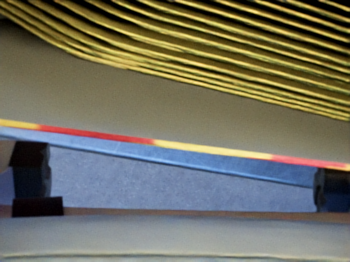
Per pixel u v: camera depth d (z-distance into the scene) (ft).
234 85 0.489
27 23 0.459
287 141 0.533
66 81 0.495
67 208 0.707
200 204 6.158
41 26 0.447
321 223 0.300
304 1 0.570
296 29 0.561
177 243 0.281
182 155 1.856
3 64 0.484
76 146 1.696
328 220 0.694
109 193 5.665
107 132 0.416
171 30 0.451
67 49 0.424
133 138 0.424
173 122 0.482
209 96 0.594
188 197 6.070
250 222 0.296
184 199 6.055
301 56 0.515
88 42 0.429
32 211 0.690
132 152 1.777
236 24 0.508
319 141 0.567
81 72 0.533
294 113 0.641
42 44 0.581
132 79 0.564
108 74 0.554
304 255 0.278
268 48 0.491
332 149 0.556
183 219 0.297
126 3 0.451
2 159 0.823
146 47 0.453
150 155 1.807
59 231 0.289
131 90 0.529
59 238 0.285
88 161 5.482
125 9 0.475
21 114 0.396
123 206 5.769
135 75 0.581
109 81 0.534
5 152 0.834
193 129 0.481
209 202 6.201
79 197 5.540
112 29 0.477
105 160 5.554
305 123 0.615
